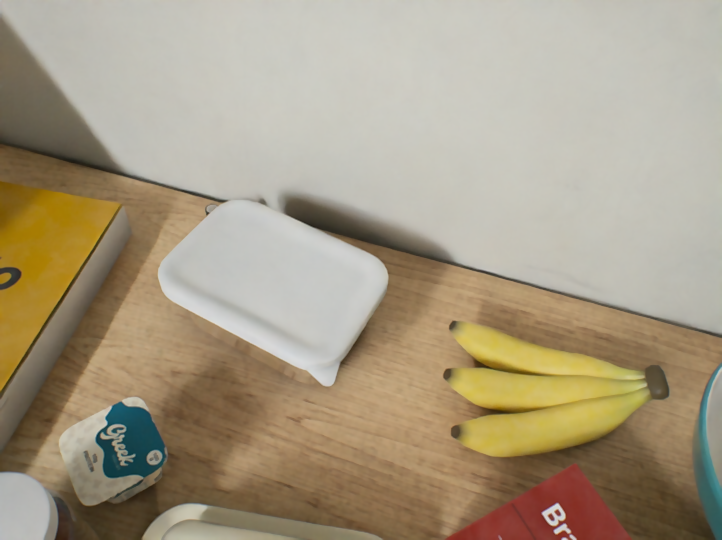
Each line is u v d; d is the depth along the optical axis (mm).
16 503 343
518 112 487
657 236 540
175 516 433
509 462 494
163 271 501
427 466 487
